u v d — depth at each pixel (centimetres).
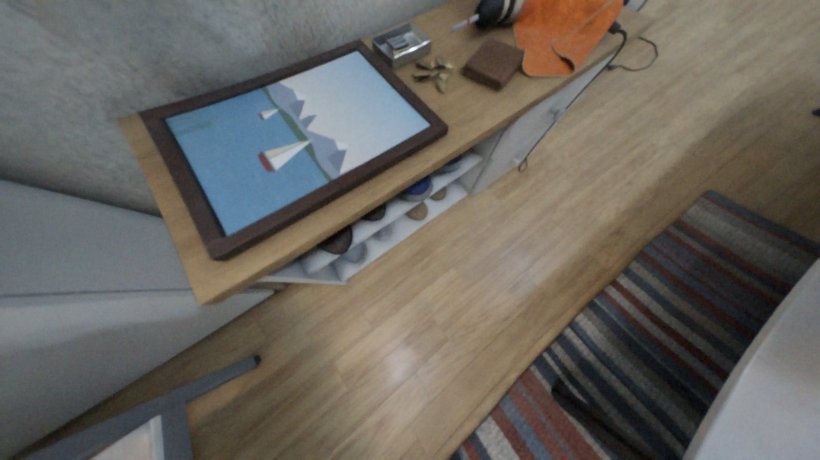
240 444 53.3
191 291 40.0
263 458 52.4
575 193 81.9
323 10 35.6
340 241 42.3
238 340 61.1
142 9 27.3
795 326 44.3
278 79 33.6
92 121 31.6
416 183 45.4
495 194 81.1
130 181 38.7
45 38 26.2
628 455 37.9
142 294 33.8
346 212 26.8
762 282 70.0
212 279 23.5
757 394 40.1
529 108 36.9
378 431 54.0
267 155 28.5
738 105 98.9
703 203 79.9
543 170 85.9
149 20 28.0
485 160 55.2
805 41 112.4
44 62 27.2
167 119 30.2
